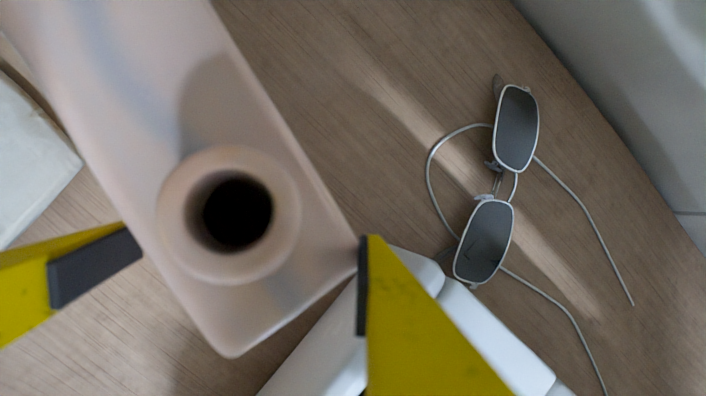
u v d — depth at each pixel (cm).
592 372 28.0
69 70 8.0
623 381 28.9
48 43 7.9
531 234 26.4
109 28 8.2
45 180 17.9
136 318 20.1
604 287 28.2
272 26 21.9
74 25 8.1
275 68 22.0
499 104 24.5
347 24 23.1
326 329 19.6
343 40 23.0
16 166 17.3
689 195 28.8
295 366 19.3
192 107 8.7
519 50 26.2
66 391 19.1
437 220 24.6
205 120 8.8
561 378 27.2
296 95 22.3
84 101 8.1
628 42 23.1
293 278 9.3
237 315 8.9
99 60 8.2
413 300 5.9
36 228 18.8
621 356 28.8
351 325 17.9
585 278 27.7
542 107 26.6
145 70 8.5
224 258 7.0
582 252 27.6
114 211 19.9
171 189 6.7
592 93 28.5
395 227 23.9
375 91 23.5
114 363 19.8
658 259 29.7
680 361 30.6
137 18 8.4
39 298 6.7
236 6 21.4
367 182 23.4
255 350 21.7
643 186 29.2
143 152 8.5
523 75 26.2
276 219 7.2
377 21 23.5
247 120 9.0
